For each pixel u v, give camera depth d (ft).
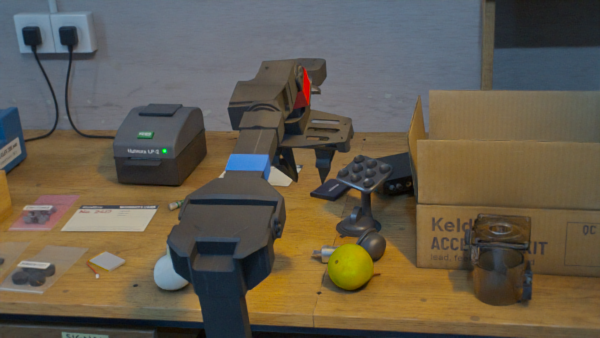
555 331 4.003
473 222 4.388
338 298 4.321
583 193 4.199
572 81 6.144
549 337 4.021
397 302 4.255
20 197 5.732
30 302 4.467
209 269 2.643
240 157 3.083
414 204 5.286
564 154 4.122
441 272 4.503
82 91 6.842
